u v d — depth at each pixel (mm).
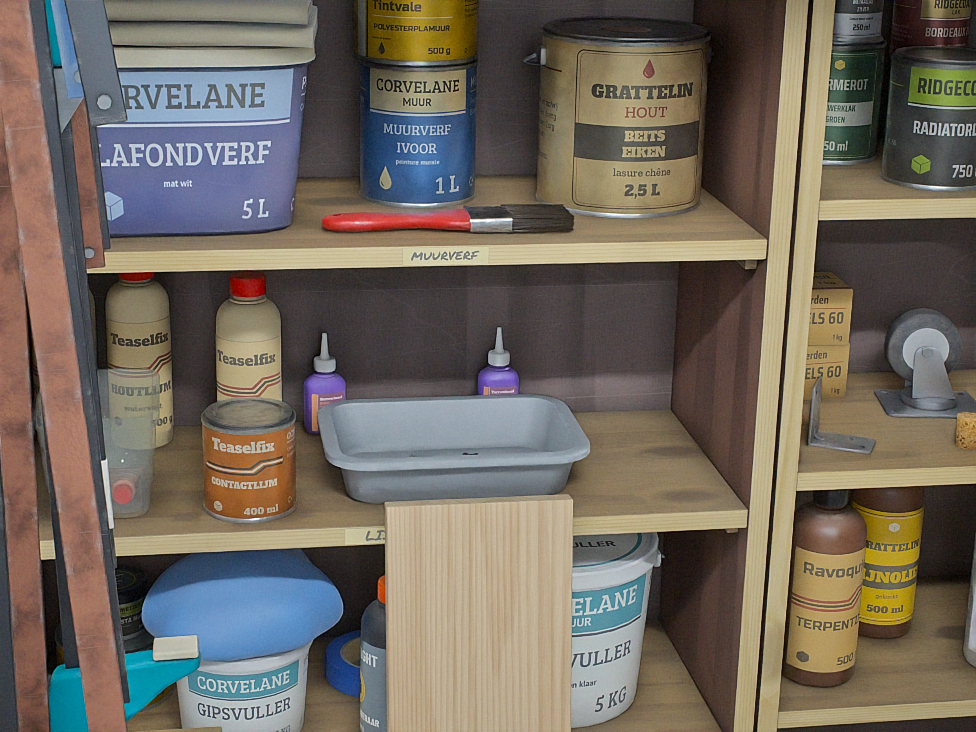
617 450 1837
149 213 1563
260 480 1630
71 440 874
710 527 1696
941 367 1852
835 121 1748
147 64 1512
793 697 1798
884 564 1893
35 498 1116
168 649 1210
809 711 1776
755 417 1668
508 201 1735
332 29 1778
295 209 1684
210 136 1547
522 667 1666
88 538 891
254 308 1714
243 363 1719
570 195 1692
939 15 1783
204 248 1541
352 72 1794
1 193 1055
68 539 889
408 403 1814
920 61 1644
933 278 1964
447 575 1639
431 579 1637
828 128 1751
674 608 1971
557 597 1659
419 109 1672
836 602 1786
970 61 1627
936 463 1724
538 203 1730
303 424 1889
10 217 1060
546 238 1600
